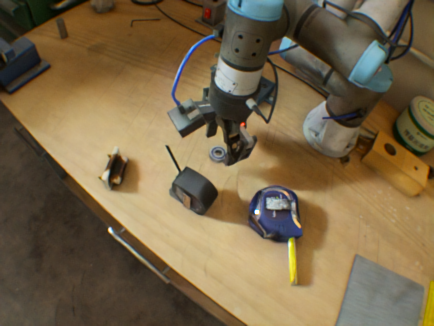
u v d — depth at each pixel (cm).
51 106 56.8
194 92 63.0
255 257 44.9
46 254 116.9
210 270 43.0
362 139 61.8
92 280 114.4
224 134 44.8
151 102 60.1
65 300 107.7
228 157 48.3
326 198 52.3
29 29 80.1
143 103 59.7
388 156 53.2
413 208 53.3
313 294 42.4
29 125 53.5
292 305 41.2
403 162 53.0
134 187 49.1
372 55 28.6
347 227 49.4
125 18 77.7
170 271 103.5
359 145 59.6
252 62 32.9
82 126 54.8
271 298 41.5
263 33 29.5
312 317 40.3
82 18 76.5
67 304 106.9
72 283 112.2
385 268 45.2
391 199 53.8
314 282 43.5
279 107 63.6
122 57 67.4
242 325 95.4
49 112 55.9
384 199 53.6
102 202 46.9
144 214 46.7
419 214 52.6
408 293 42.7
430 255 47.6
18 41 57.5
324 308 41.2
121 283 115.6
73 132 53.8
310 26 31.6
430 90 59.8
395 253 47.4
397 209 52.7
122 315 108.4
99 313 107.3
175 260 43.3
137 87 62.1
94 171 49.8
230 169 53.3
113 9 80.3
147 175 50.7
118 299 111.7
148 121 57.2
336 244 47.4
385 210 52.2
